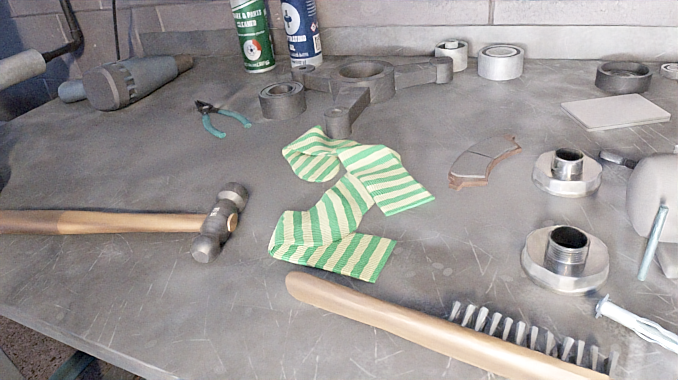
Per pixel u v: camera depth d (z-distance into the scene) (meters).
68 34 1.295
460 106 0.678
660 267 0.366
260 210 0.511
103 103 0.824
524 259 0.387
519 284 0.372
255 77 0.912
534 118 0.617
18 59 1.082
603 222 0.422
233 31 1.040
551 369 0.277
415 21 0.881
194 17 1.085
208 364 0.343
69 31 1.227
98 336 0.379
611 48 0.752
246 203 0.526
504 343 0.297
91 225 0.493
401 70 0.741
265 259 0.439
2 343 1.585
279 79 0.883
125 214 0.496
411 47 0.894
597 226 0.419
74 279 0.447
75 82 0.901
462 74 0.787
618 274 0.366
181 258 0.455
